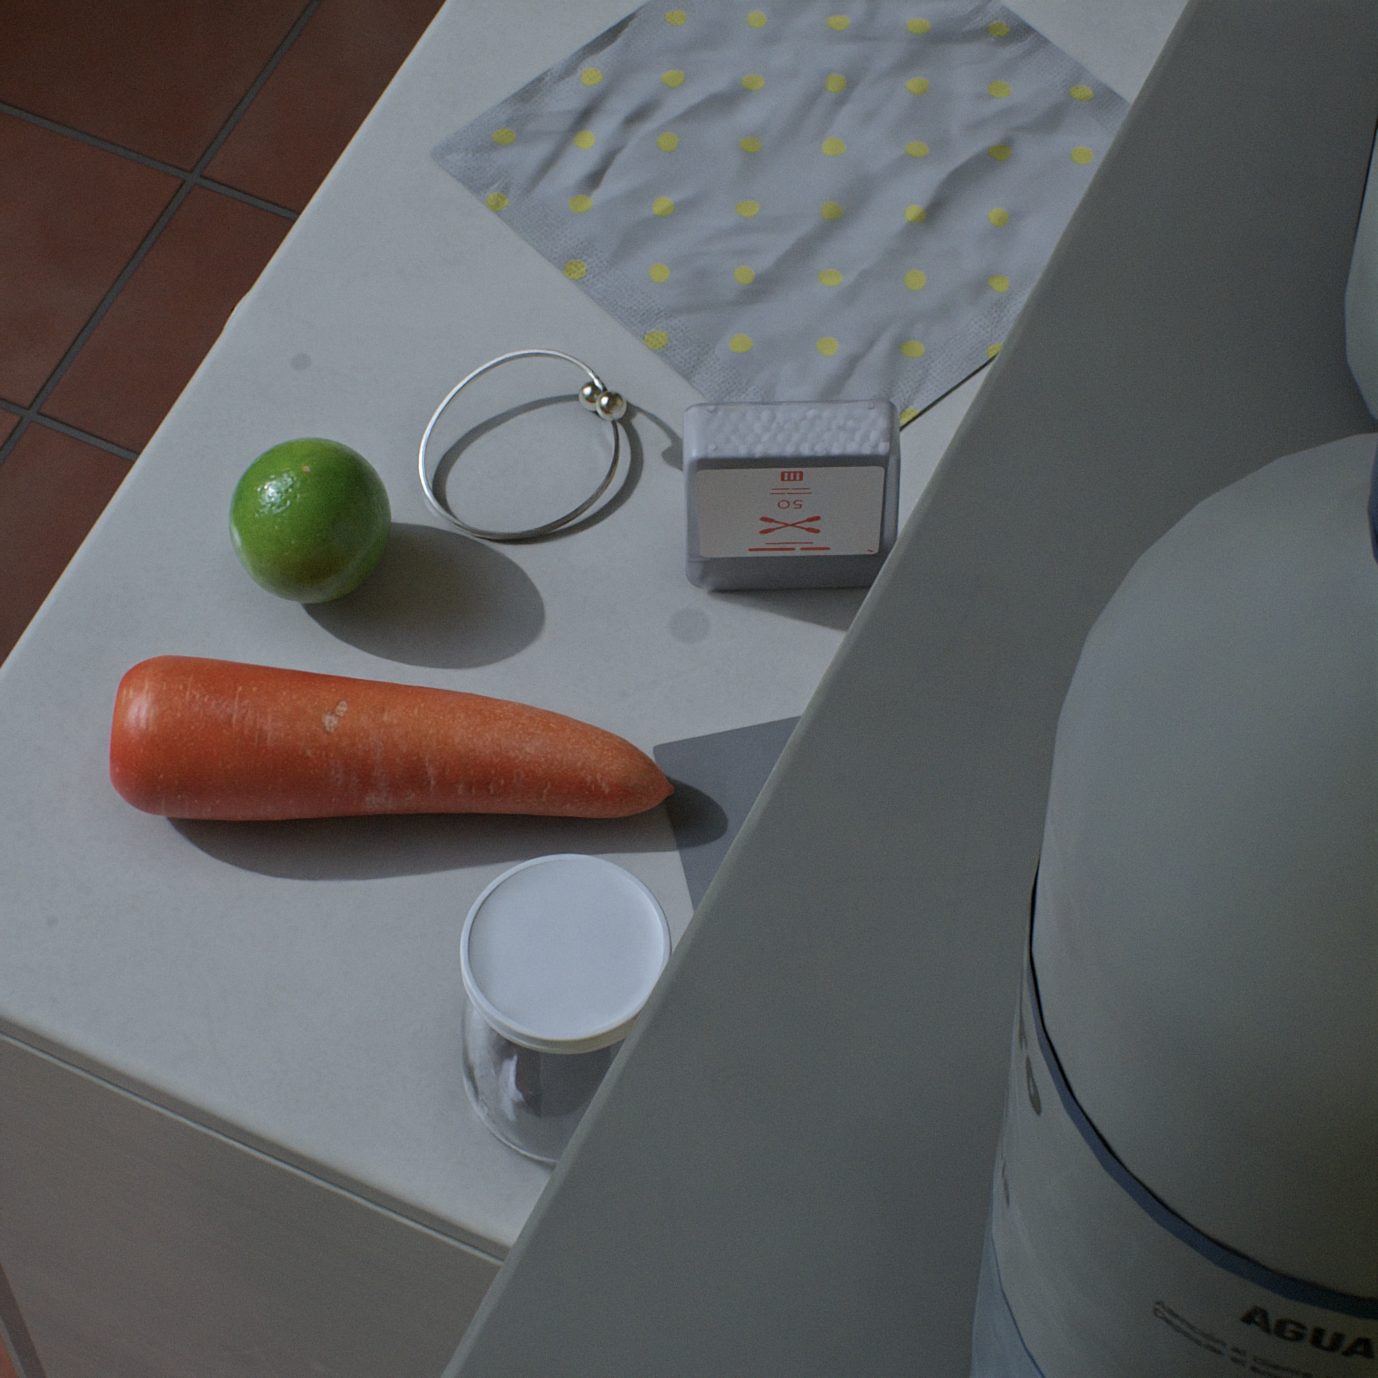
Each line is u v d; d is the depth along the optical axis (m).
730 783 1.331
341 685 1.303
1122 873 0.396
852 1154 0.594
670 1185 0.592
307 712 1.292
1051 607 0.642
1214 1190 0.412
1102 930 0.400
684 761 1.335
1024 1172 0.463
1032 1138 0.454
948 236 1.444
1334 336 0.669
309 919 1.307
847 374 1.414
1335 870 0.380
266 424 1.408
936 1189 0.591
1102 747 0.402
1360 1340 0.425
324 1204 1.296
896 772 0.627
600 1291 0.583
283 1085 1.277
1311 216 0.682
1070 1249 0.454
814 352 1.419
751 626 1.362
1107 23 1.497
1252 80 0.697
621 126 1.472
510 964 1.202
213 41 2.604
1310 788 0.381
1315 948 0.383
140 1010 1.291
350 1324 1.381
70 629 1.365
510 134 1.471
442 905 1.309
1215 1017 0.390
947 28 1.495
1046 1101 0.441
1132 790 0.397
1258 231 0.680
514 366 1.419
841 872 0.618
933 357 1.417
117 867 1.318
